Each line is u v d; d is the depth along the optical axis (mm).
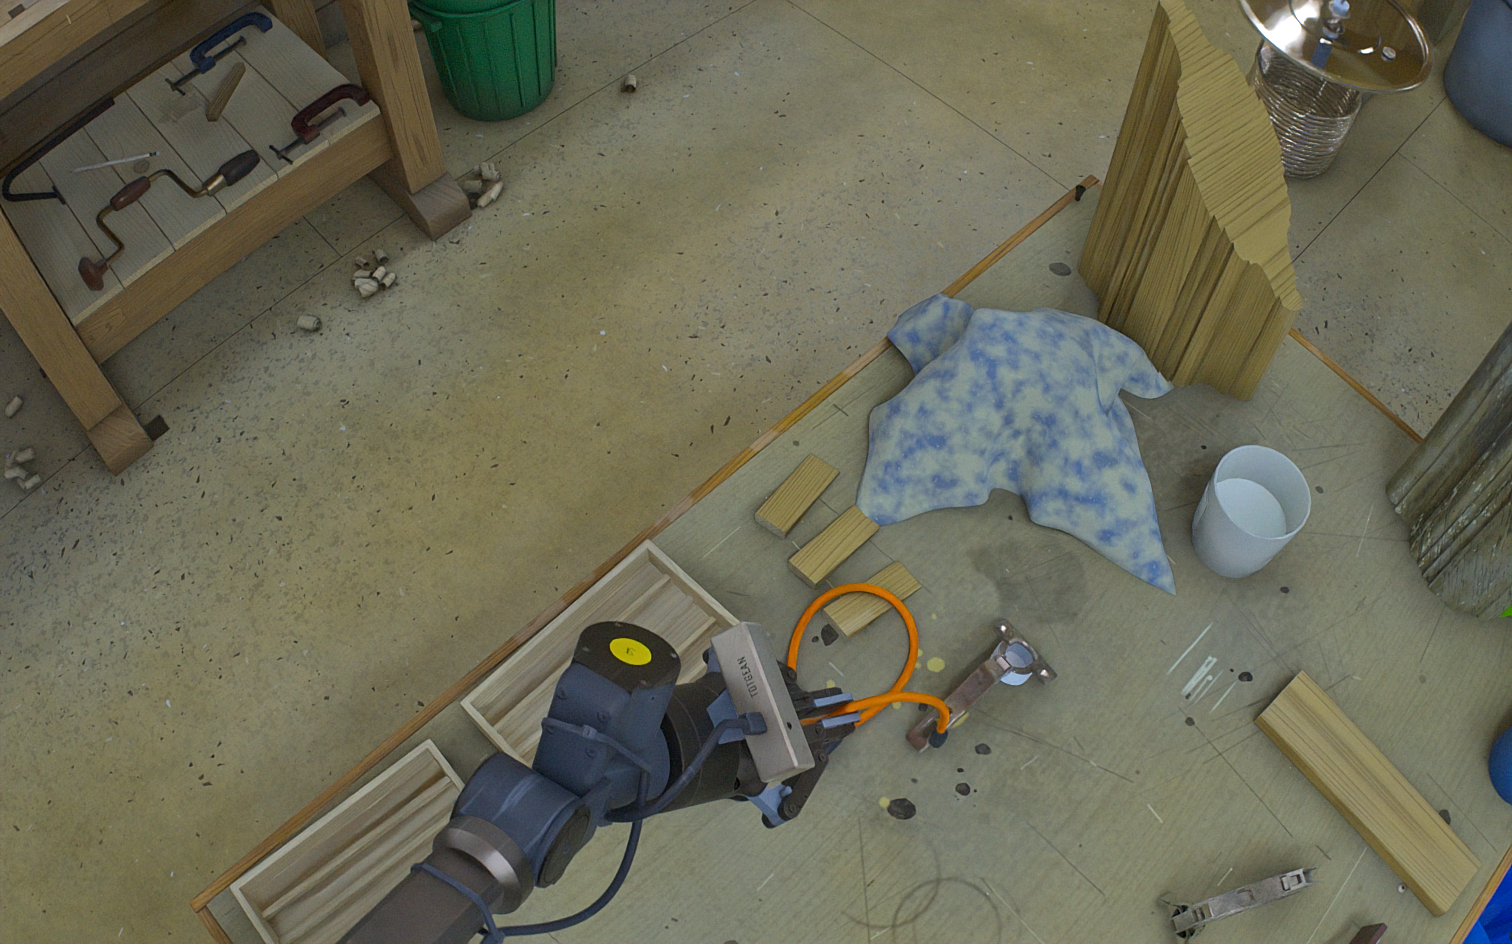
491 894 593
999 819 934
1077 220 1227
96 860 1667
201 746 1765
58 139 1984
